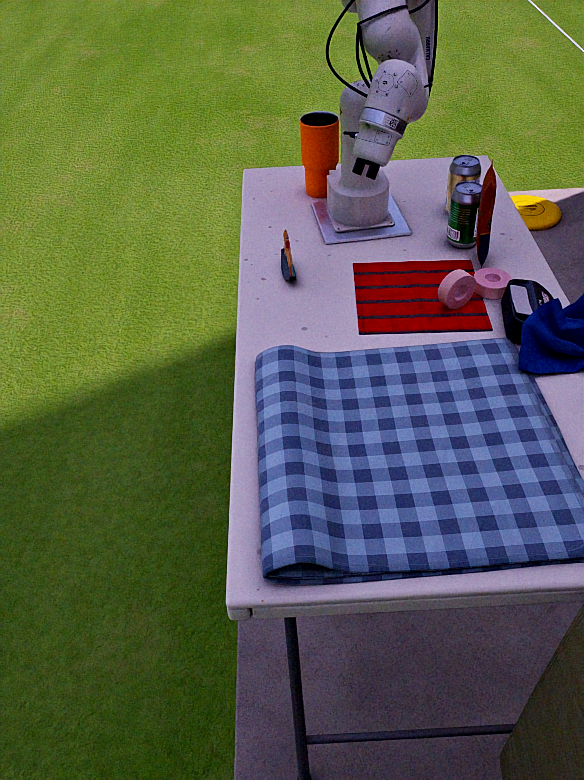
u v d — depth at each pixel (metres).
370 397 1.131
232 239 3.126
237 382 1.182
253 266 1.444
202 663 1.678
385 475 1.010
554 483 0.983
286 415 1.068
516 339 1.216
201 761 1.515
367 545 0.920
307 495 0.956
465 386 1.140
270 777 1.419
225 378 2.436
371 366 1.188
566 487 0.977
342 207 1.498
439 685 1.542
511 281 1.283
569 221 2.976
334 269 1.423
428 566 0.893
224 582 1.839
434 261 1.427
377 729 1.479
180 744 1.543
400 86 1.138
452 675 1.557
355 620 1.664
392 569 0.891
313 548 0.887
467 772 1.410
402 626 1.648
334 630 1.648
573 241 2.858
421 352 1.210
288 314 1.317
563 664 0.871
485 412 1.093
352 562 0.899
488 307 1.307
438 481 0.998
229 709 1.595
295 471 0.986
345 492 0.988
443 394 1.130
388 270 1.410
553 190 3.183
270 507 0.949
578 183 3.375
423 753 1.440
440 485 0.992
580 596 0.892
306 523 0.914
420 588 0.880
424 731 1.270
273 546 0.895
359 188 1.478
